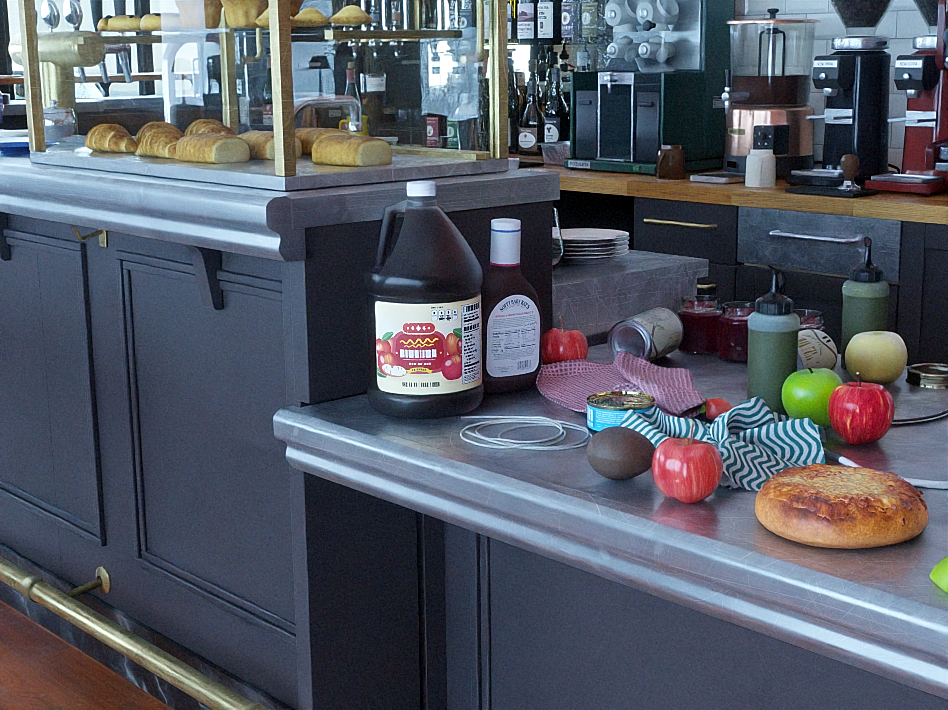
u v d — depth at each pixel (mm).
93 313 2876
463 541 2174
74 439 3027
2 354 3236
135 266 2705
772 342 1831
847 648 1297
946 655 1201
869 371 1997
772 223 3663
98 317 2863
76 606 2772
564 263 2508
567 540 1554
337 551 2071
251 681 2629
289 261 1892
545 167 4473
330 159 2140
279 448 2442
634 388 1837
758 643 1773
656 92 4112
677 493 1498
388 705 2182
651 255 2589
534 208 2182
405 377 1852
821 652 1328
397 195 1996
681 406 1842
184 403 2659
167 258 2626
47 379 3081
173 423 2701
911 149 3634
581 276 2365
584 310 2341
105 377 2879
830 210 3514
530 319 1988
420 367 1846
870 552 1362
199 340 2585
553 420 1835
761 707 1785
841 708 1694
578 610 2007
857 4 3707
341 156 2121
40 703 2884
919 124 3597
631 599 1926
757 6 4333
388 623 2157
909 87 3541
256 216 1873
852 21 3747
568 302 2313
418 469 1698
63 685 2964
